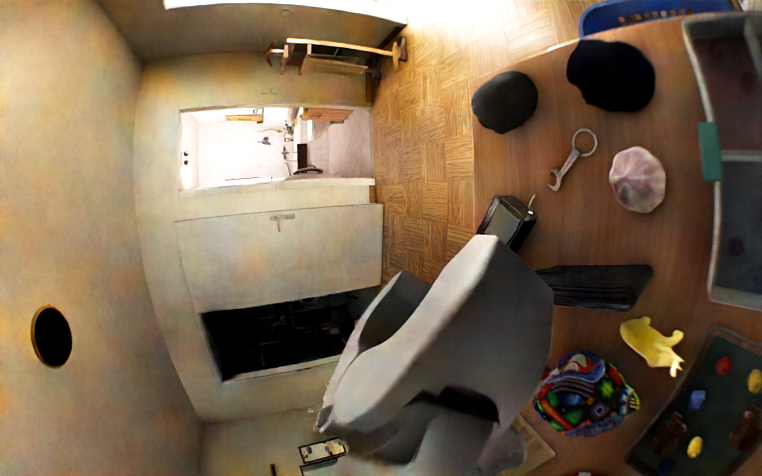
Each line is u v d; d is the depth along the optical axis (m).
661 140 0.134
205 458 1.731
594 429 0.152
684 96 0.099
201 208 2.074
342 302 4.599
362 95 2.574
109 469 0.511
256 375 2.535
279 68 2.153
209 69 1.850
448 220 1.770
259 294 2.335
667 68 0.104
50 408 0.342
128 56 1.199
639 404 0.145
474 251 0.120
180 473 1.214
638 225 0.169
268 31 1.717
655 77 0.119
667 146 0.129
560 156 0.240
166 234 1.945
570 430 0.168
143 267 1.853
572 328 0.242
